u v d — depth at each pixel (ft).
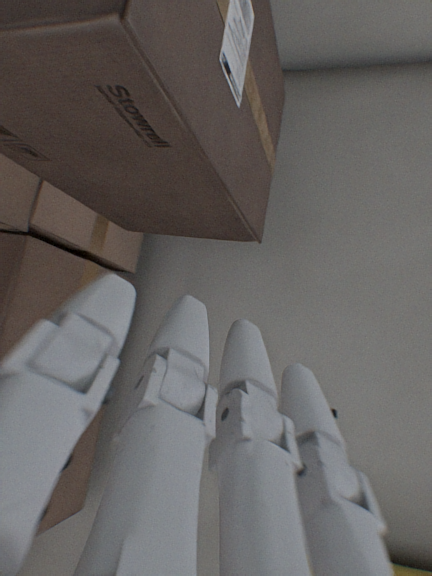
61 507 2.697
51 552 3.208
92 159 1.762
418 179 2.972
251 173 2.199
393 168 3.048
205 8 1.332
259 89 2.138
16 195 2.008
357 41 3.080
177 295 3.372
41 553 3.232
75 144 1.637
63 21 0.976
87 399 0.171
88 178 2.017
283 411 0.319
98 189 2.163
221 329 3.184
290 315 3.039
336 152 3.218
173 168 1.701
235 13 1.605
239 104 1.809
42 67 1.153
